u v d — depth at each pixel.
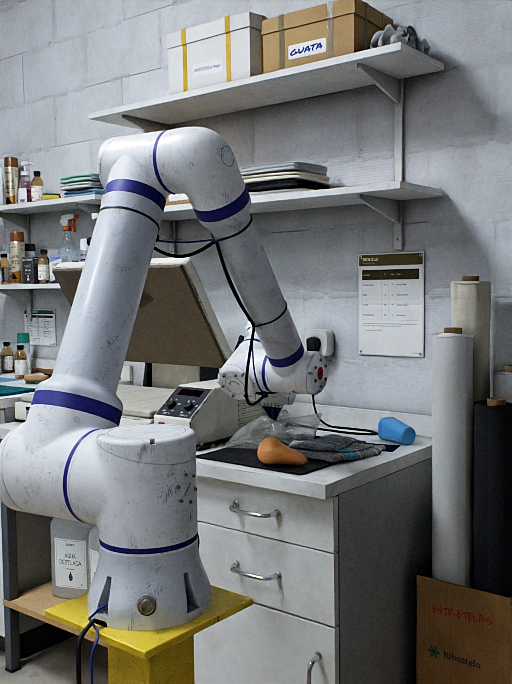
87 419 1.310
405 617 2.028
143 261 1.443
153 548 1.187
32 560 2.680
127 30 2.905
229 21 2.285
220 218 1.481
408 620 2.042
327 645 1.776
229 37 2.293
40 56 3.231
